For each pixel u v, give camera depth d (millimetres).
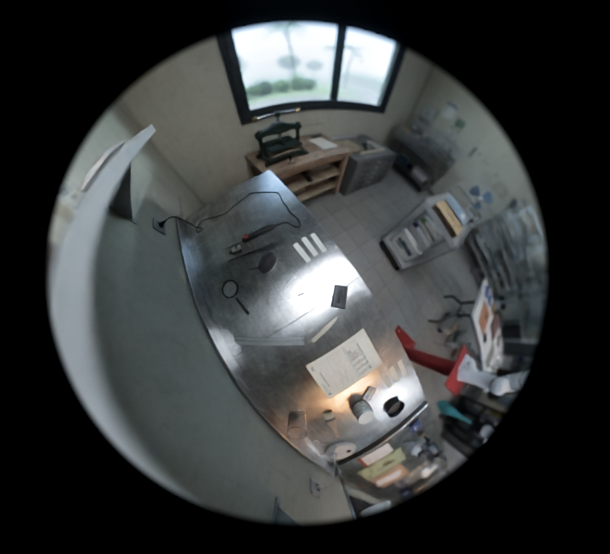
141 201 324
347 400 420
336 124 1131
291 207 649
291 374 461
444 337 1208
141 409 80
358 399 418
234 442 187
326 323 510
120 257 195
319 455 317
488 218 907
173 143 549
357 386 436
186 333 345
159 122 328
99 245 126
